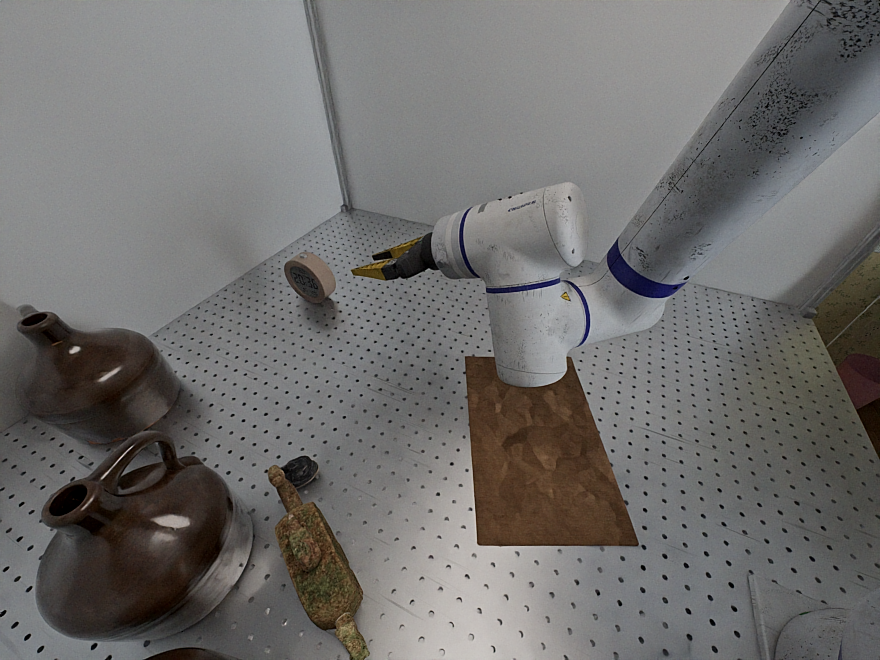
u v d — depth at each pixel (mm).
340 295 817
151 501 342
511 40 705
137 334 558
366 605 410
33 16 459
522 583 417
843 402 614
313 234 1026
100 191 574
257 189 837
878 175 617
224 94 705
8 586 409
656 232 361
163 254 690
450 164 925
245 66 726
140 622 317
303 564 304
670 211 340
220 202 764
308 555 298
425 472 514
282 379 636
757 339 727
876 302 1532
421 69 806
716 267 821
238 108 738
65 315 581
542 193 391
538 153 820
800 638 351
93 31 513
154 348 562
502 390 622
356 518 467
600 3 621
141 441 340
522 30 688
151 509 338
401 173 1002
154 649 371
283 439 550
